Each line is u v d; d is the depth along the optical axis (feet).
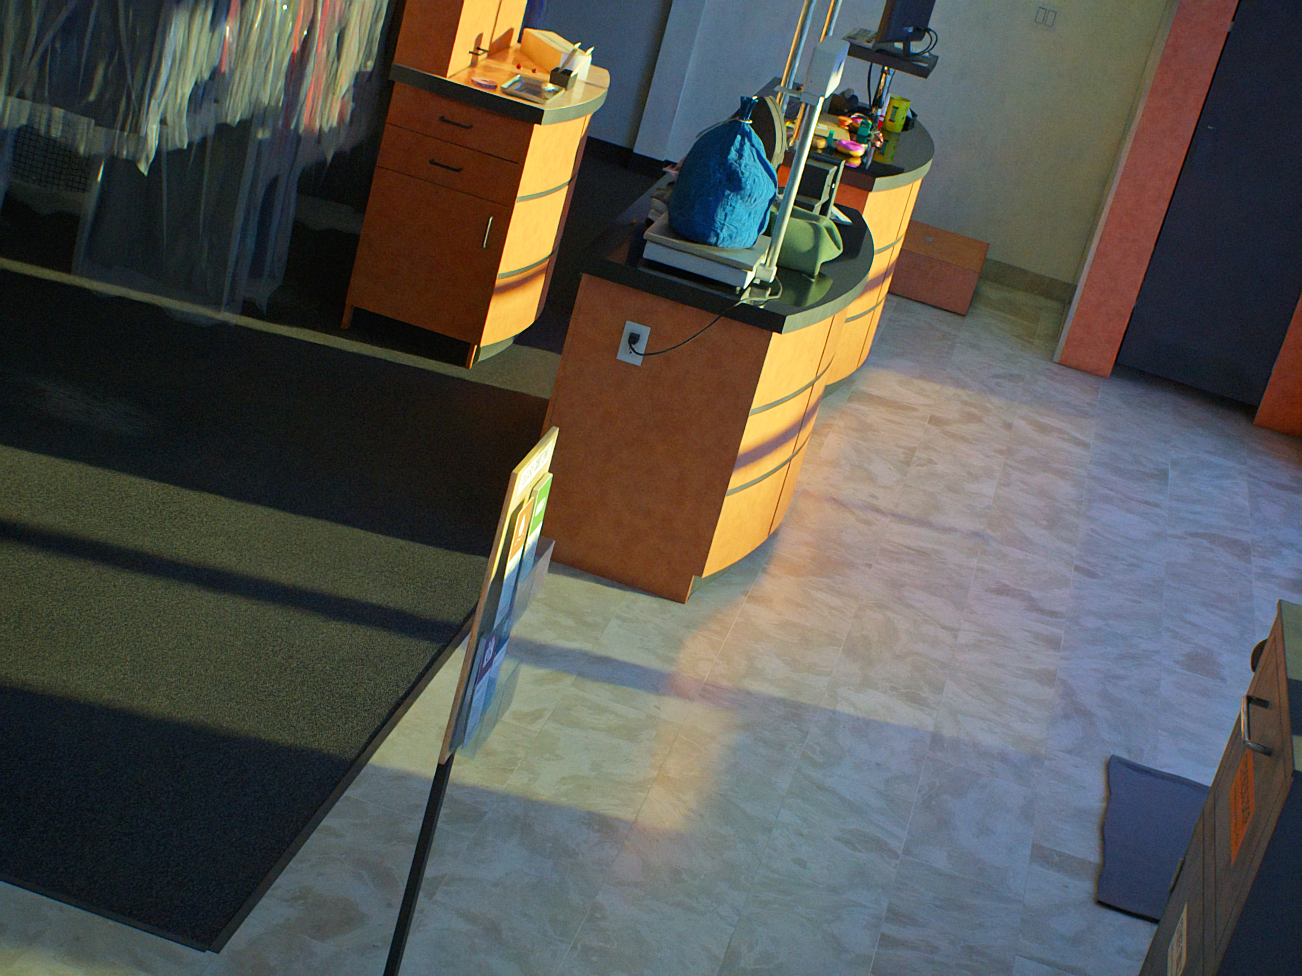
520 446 26.090
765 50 37.762
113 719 18.512
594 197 36.546
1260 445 33.380
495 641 13.776
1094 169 37.261
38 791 17.303
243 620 20.607
